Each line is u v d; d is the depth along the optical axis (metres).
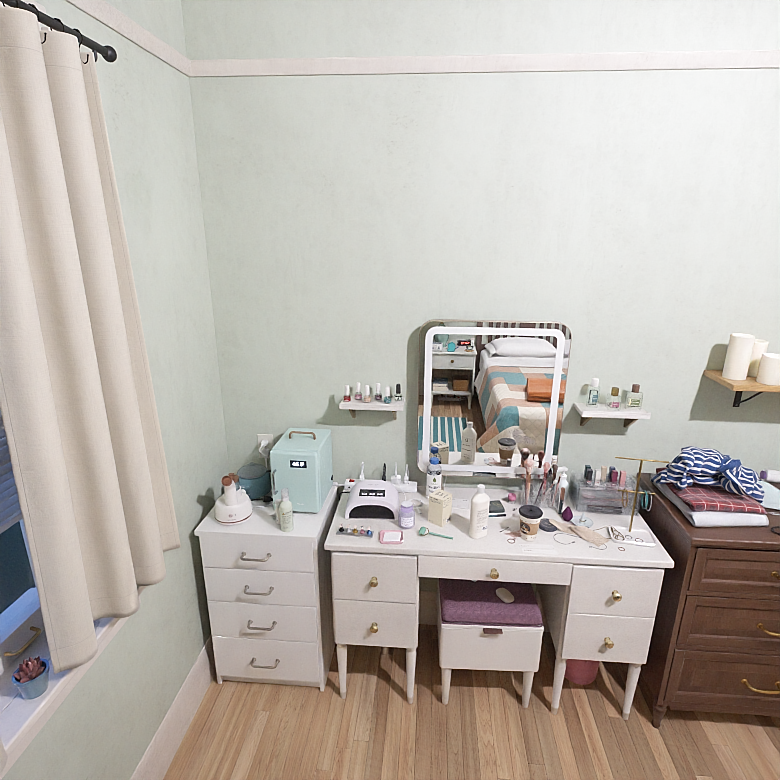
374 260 1.938
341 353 2.061
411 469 2.194
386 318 2.003
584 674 2.082
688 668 1.817
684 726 1.930
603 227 1.840
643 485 2.018
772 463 2.060
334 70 1.742
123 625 1.502
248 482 2.044
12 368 0.926
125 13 1.426
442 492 1.903
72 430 1.112
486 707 2.002
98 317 1.149
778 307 1.876
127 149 1.453
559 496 2.071
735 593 1.706
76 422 1.106
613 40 1.665
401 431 2.144
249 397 2.151
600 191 1.805
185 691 1.885
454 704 2.013
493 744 1.859
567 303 1.931
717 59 1.644
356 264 1.948
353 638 1.894
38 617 1.268
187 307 1.836
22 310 0.909
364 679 2.122
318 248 1.941
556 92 1.722
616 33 1.658
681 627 1.760
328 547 1.781
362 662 2.205
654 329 1.935
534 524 1.769
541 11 1.656
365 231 1.909
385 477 2.131
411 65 1.717
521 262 1.899
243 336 2.071
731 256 1.836
